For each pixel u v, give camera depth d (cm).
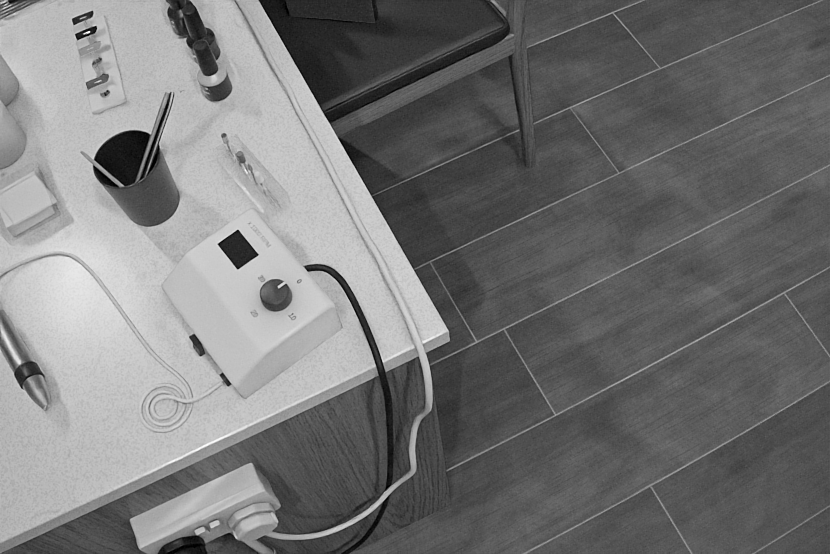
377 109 140.0
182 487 88.0
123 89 98.8
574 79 189.8
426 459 119.9
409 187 180.2
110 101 97.7
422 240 174.5
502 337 164.2
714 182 175.8
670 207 173.9
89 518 83.8
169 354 83.8
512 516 149.2
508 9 138.2
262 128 95.0
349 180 91.2
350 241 87.9
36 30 105.1
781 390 155.3
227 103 97.0
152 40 102.4
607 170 178.8
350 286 85.7
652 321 163.4
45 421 81.6
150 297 86.8
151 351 83.7
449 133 185.5
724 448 151.5
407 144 185.0
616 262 169.4
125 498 83.7
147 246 89.5
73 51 102.8
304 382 81.6
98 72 98.2
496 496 151.0
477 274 170.3
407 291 85.0
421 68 135.7
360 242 87.8
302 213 89.8
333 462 102.9
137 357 83.9
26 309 87.2
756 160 177.5
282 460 94.5
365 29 138.8
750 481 148.4
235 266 80.4
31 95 100.2
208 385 82.1
